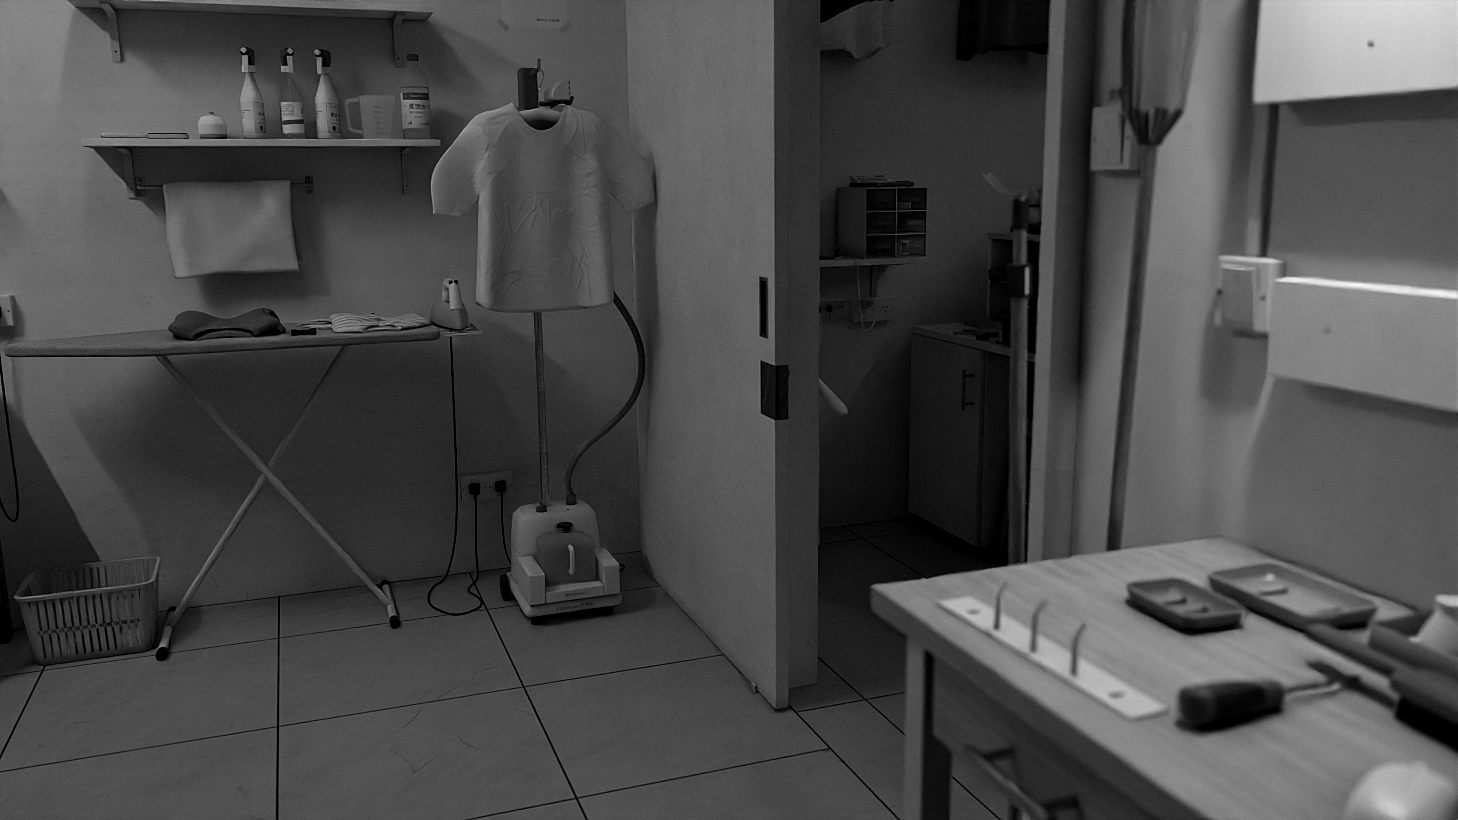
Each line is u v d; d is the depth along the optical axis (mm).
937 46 4217
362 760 2688
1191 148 1494
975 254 4427
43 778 2626
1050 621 1214
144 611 3288
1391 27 1160
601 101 3829
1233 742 955
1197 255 1499
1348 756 931
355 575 3824
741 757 2681
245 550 3689
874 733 2790
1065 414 1748
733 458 3044
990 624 1200
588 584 3506
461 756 2701
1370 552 1290
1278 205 1371
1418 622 1153
